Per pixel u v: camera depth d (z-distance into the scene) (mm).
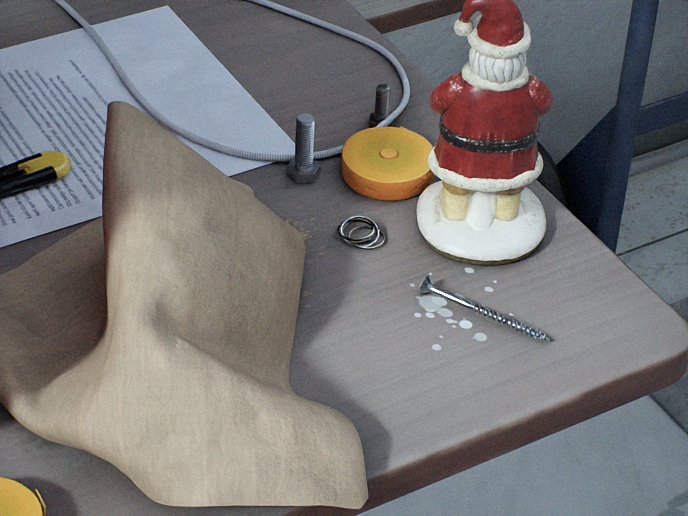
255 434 732
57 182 916
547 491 1745
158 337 736
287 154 937
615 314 854
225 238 790
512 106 832
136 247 759
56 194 909
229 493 726
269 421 737
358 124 968
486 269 877
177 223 774
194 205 788
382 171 913
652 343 839
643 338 842
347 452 751
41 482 755
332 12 1057
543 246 893
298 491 732
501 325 845
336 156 945
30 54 1008
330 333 836
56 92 980
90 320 831
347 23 1048
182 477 728
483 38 817
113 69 999
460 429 790
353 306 851
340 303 853
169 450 729
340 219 903
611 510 1729
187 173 799
